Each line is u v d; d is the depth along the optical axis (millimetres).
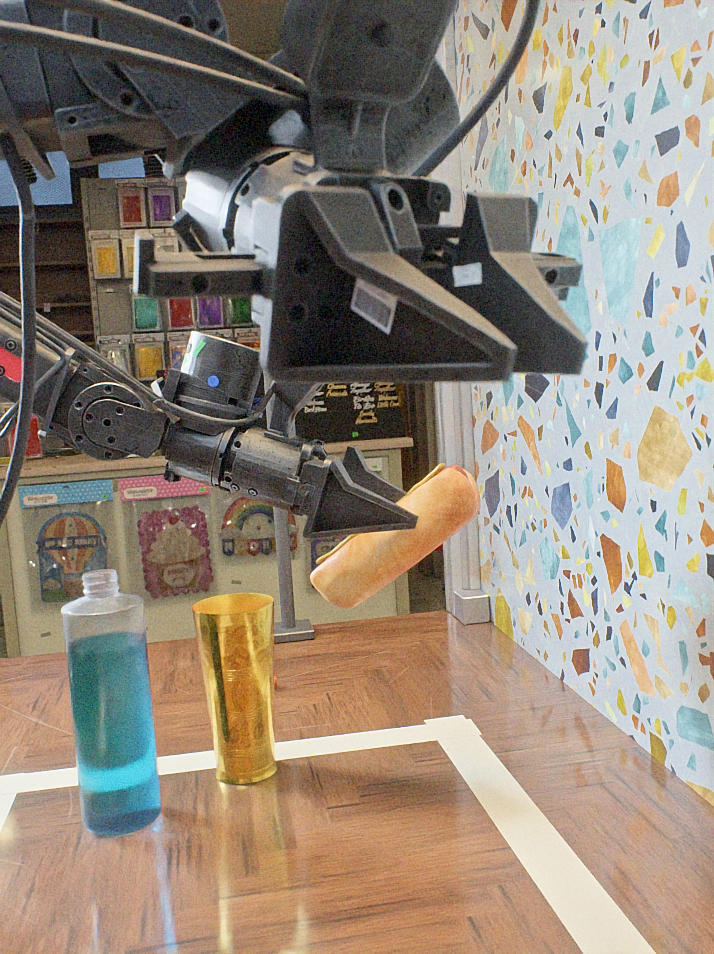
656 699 781
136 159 5961
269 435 736
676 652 741
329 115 323
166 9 343
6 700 1038
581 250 857
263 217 285
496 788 753
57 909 619
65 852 694
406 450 5301
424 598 4828
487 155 1094
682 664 733
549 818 700
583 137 834
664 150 697
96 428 710
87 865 673
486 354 256
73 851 694
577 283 361
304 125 370
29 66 345
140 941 578
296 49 309
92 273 4865
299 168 336
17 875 665
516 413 1067
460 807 726
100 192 4837
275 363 298
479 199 308
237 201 354
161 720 948
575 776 766
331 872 644
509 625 1154
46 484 3616
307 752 846
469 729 876
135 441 715
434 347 273
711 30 625
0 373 707
